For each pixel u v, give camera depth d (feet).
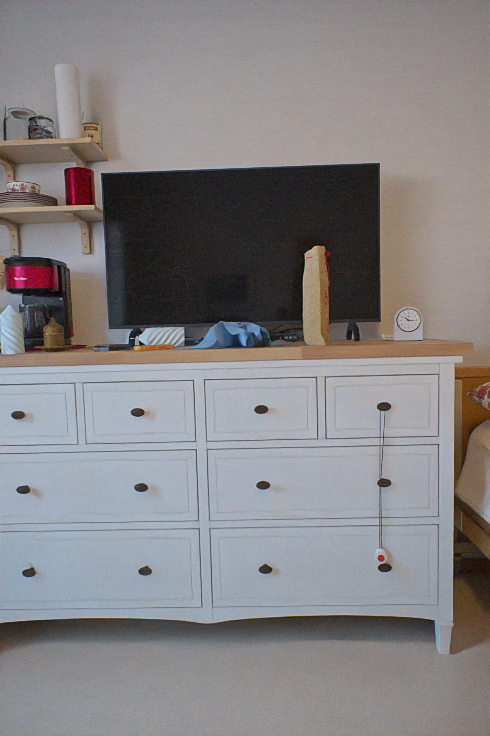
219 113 6.671
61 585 5.403
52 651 5.612
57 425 5.253
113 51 6.637
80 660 5.447
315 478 5.232
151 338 5.733
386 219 6.733
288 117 6.653
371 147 6.658
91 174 6.304
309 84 6.610
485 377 6.475
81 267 6.891
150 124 6.705
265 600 5.358
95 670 5.282
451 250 6.746
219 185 6.272
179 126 6.698
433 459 5.182
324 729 4.436
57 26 6.628
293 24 6.551
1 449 5.293
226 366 5.140
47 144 6.088
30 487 5.318
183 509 5.296
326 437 5.207
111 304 6.433
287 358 5.104
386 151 6.658
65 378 5.210
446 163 6.652
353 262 6.310
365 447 5.189
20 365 5.181
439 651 5.385
